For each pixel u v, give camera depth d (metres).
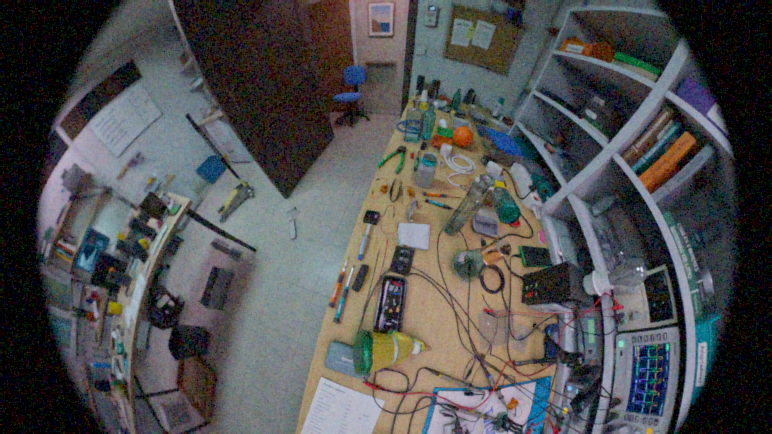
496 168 0.511
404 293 0.308
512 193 0.493
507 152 0.517
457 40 0.651
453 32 0.603
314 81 1.164
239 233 1.177
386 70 1.754
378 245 0.376
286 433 0.426
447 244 0.382
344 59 1.594
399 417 0.186
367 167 1.624
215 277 0.925
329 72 1.819
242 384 0.555
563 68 0.246
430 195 0.457
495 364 0.233
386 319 0.290
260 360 0.686
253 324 0.808
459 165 0.551
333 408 0.189
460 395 0.201
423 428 0.169
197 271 0.930
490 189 0.423
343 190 1.447
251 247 1.038
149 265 0.254
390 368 0.242
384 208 0.432
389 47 1.421
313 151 1.603
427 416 0.184
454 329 0.281
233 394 0.487
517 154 0.508
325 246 1.155
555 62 0.247
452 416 0.174
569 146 0.471
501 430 0.137
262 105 0.760
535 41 0.408
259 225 1.229
